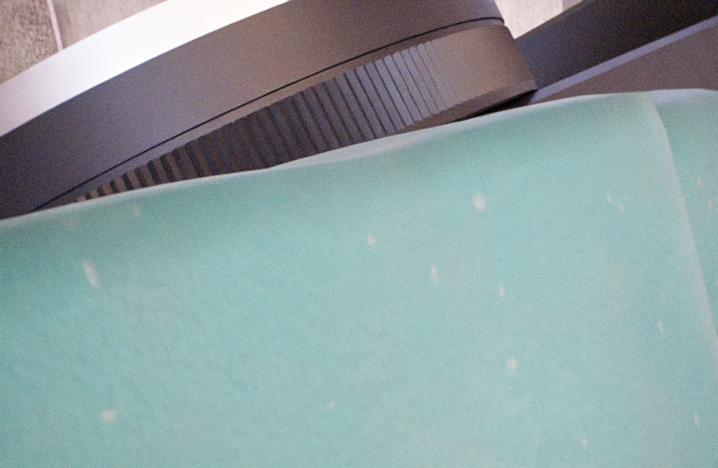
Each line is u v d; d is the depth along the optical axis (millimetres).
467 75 87
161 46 76
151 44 76
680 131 60
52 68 75
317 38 80
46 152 75
